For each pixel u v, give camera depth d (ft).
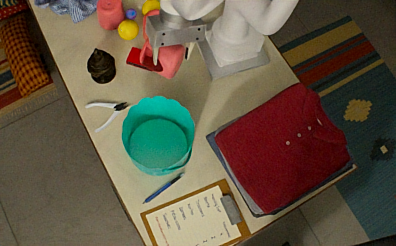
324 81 6.919
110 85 3.966
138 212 3.560
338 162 3.569
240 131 3.561
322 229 6.035
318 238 5.983
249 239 5.919
